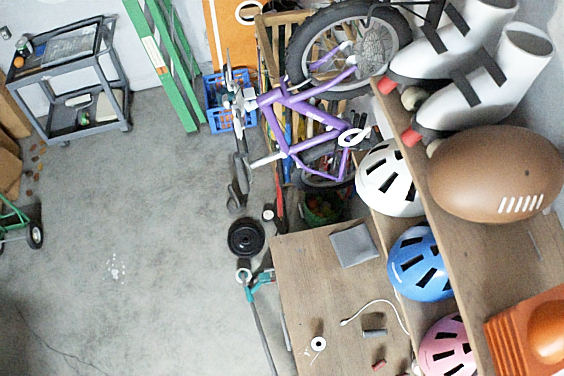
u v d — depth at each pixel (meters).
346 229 1.521
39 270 2.324
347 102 2.020
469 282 0.615
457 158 0.570
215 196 2.611
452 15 0.651
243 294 2.292
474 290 0.608
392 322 1.345
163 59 2.226
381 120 1.603
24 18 2.165
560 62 0.583
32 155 2.790
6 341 2.055
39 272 2.317
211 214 2.547
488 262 0.631
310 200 2.413
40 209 2.545
